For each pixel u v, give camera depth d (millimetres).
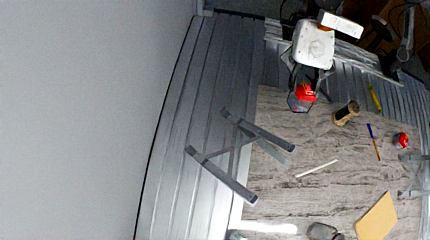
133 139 410
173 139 551
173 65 612
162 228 471
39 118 146
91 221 257
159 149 541
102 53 238
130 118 378
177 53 626
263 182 516
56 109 171
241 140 567
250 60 658
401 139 507
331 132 567
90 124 244
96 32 210
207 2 1914
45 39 131
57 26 141
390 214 457
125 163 382
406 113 606
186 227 474
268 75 627
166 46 504
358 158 539
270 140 468
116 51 274
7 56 91
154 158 532
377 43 1166
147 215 480
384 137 565
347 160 537
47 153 162
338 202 494
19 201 116
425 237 415
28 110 129
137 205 477
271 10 1905
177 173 521
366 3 1290
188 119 571
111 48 257
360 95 619
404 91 645
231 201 511
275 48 667
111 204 329
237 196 505
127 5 261
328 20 257
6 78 96
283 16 1881
